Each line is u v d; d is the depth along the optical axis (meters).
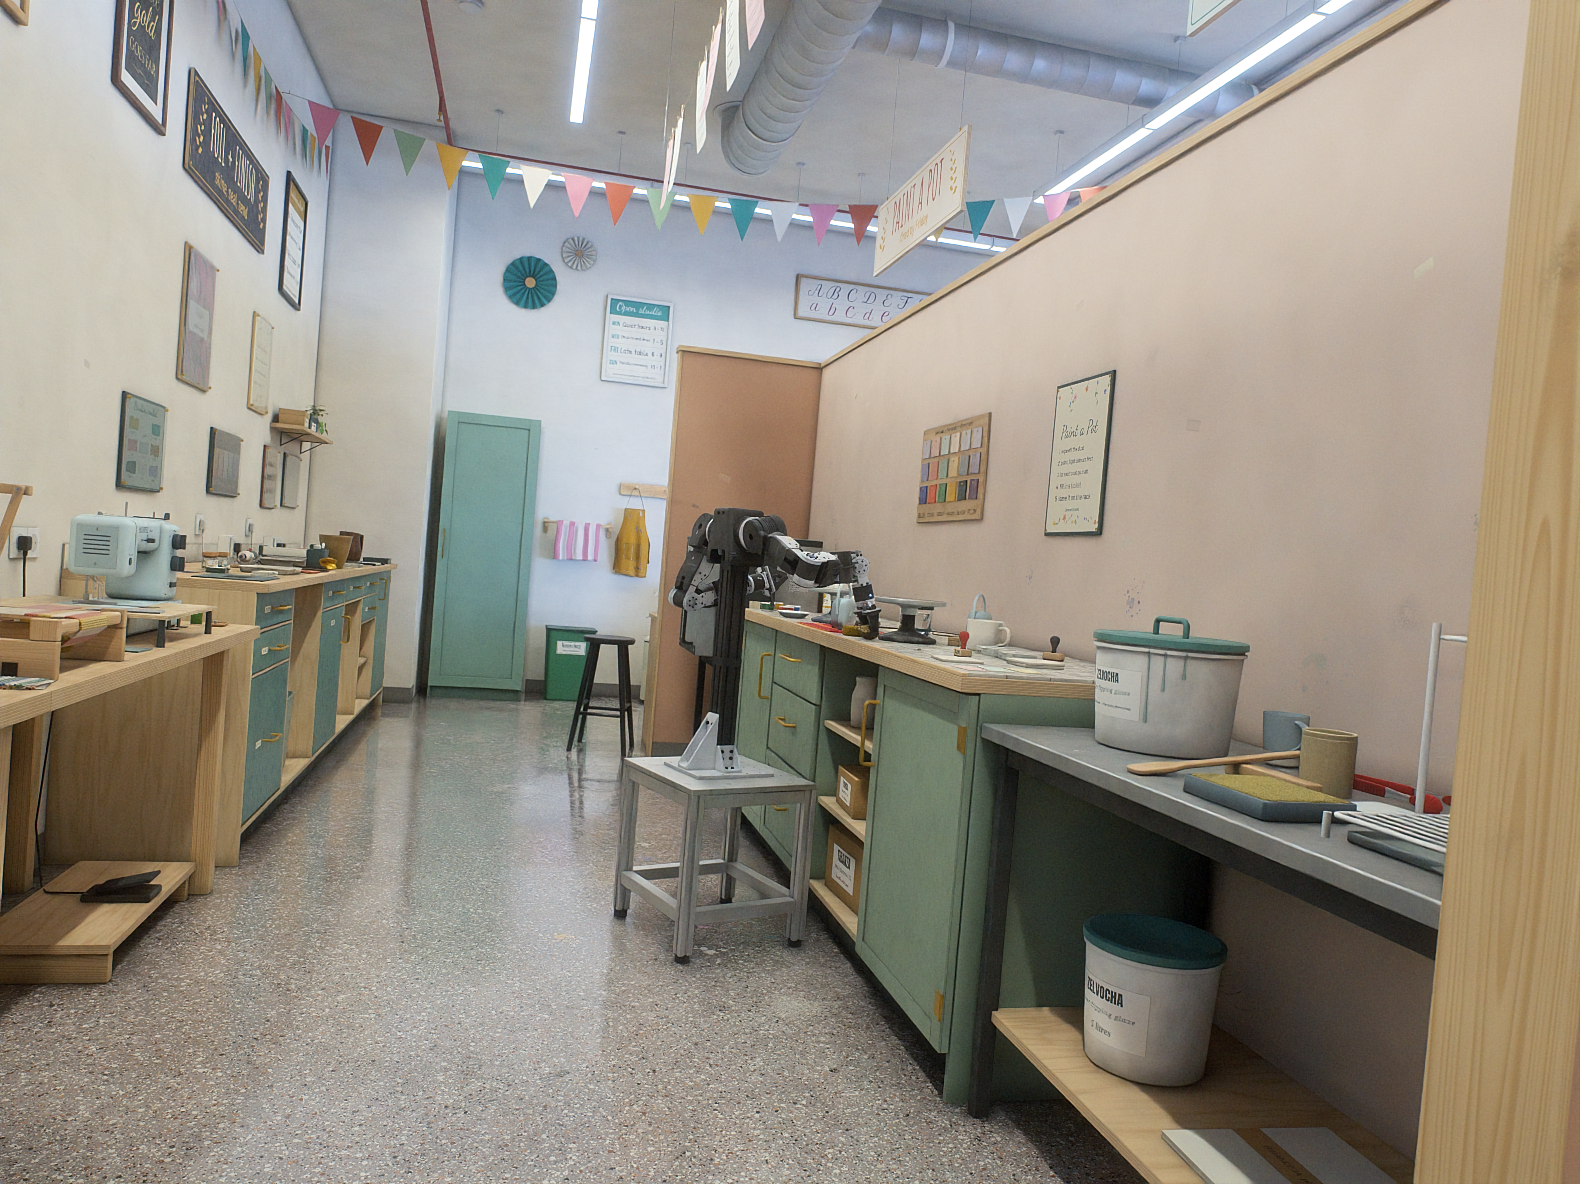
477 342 7.912
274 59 5.342
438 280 7.057
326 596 4.705
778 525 3.050
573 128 6.861
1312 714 2.112
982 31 5.060
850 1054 2.486
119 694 3.373
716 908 3.008
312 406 6.881
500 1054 2.347
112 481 3.677
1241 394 2.397
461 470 7.454
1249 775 1.666
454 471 7.444
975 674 2.276
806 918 3.424
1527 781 0.795
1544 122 0.822
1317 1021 2.040
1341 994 1.987
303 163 6.129
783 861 3.652
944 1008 2.284
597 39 5.639
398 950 2.885
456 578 7.479
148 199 3.811
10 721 1.702
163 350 4.078
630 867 3.299
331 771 4.943
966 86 5.829
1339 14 4.826
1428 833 1.309
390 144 6.952
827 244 8.489
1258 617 2.287
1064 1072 1.978
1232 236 2.470
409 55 6.009
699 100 4.034
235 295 4.975
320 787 4.622
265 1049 2.283
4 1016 2.334
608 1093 2.216
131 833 3.399
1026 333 3.481
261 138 5.214
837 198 7.753
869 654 2.860
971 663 2.527
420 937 2.991
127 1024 2.343
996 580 3.564
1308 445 2.178
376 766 5.126
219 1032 2.341
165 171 3.957
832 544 5.496
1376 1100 1.891
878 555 4.770
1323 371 2.152
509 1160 1.947
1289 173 2.295
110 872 3.022
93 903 2.774
